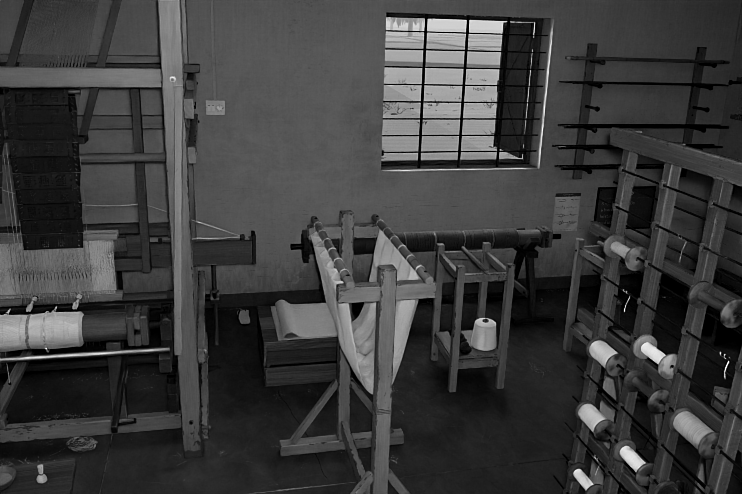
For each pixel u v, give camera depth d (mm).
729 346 4609
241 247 3666
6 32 4180
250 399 3802
